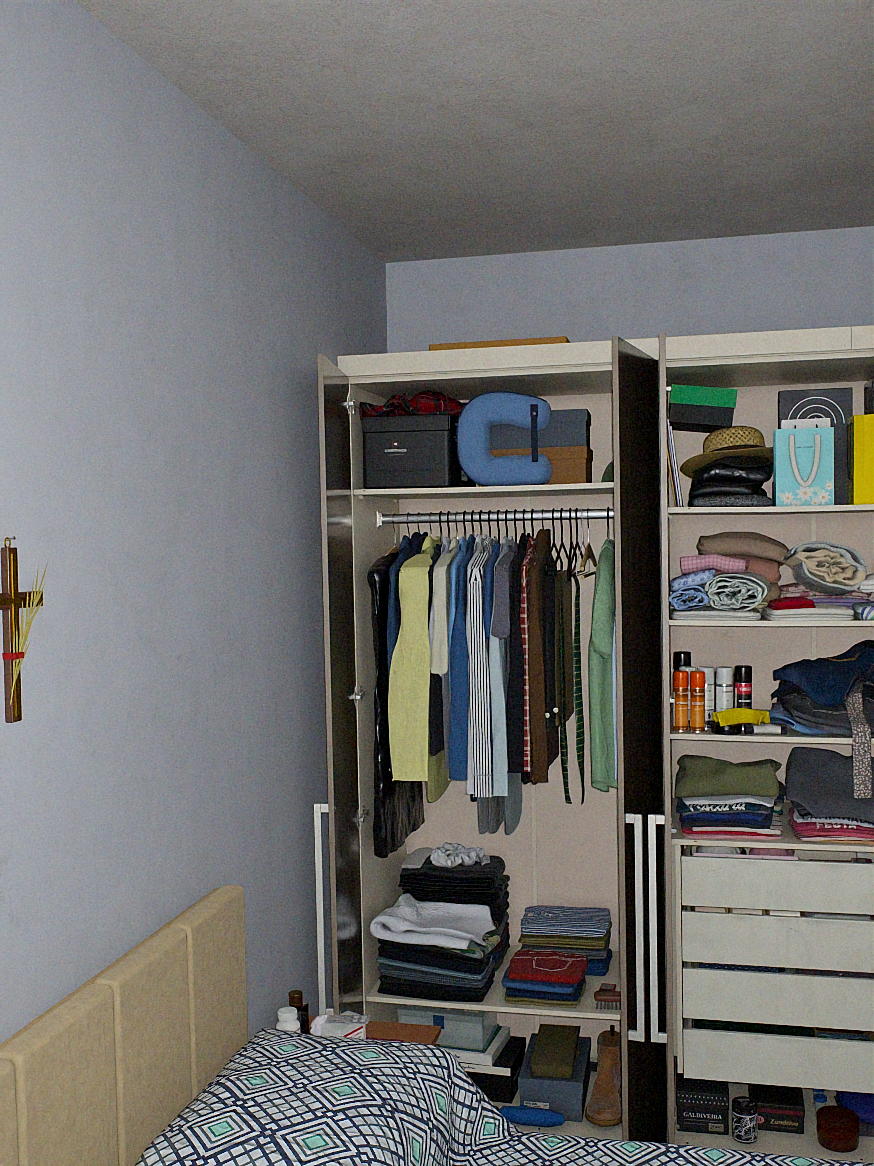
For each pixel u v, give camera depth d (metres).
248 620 2.738
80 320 2.012
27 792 1.841
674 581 3.296
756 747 3.735
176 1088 2.153
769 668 3.714
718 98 2.515
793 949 3.236
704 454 3.329
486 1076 3.613
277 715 2.917
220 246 2.599
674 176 3.058
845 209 3.407
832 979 3.216
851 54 2.297
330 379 3.069
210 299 2.544
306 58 2.263
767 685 3.718
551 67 2.330
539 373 3.296
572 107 2.550
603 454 3.799
